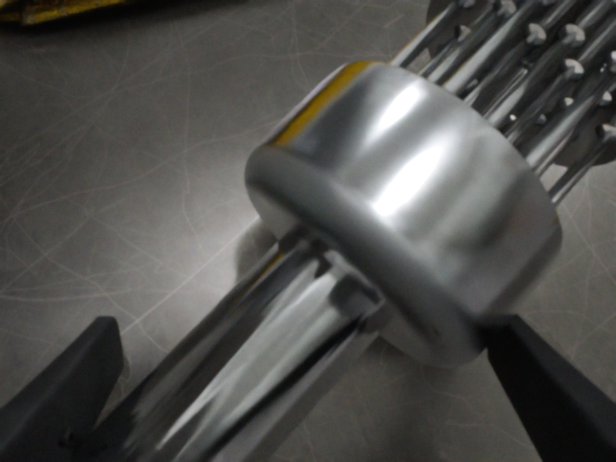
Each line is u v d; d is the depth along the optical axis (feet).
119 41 0.437
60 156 0.409
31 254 0.389
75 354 0.271
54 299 0.381
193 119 0.421
